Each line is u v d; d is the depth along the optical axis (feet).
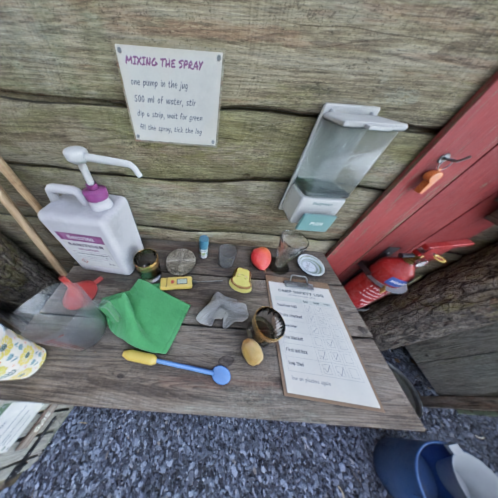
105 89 1.141
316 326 1.507
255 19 0.897
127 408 1.094
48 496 2.366
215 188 1.655
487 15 0.853
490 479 2.178
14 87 1.163
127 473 2.575
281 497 2.472
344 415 1.126
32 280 2.408
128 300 1.392
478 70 0.983
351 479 2.614
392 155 1.337
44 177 1.662
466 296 1.949
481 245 1.988
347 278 2.547
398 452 2.505
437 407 3.043
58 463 2.591
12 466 2.132
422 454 2.798
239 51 0.978
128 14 0.909
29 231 1.796
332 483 2.585
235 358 1.317
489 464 2.802
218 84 1.068
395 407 1.169
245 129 1.270
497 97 1.015
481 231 1.760
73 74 1.092
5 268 2.093
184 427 2.901
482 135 1.156
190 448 2.742
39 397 1.103
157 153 1.419
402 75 1.014
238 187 1.633
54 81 1.124
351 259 2.212
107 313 1.396
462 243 1.599
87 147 1.414
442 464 2.340
